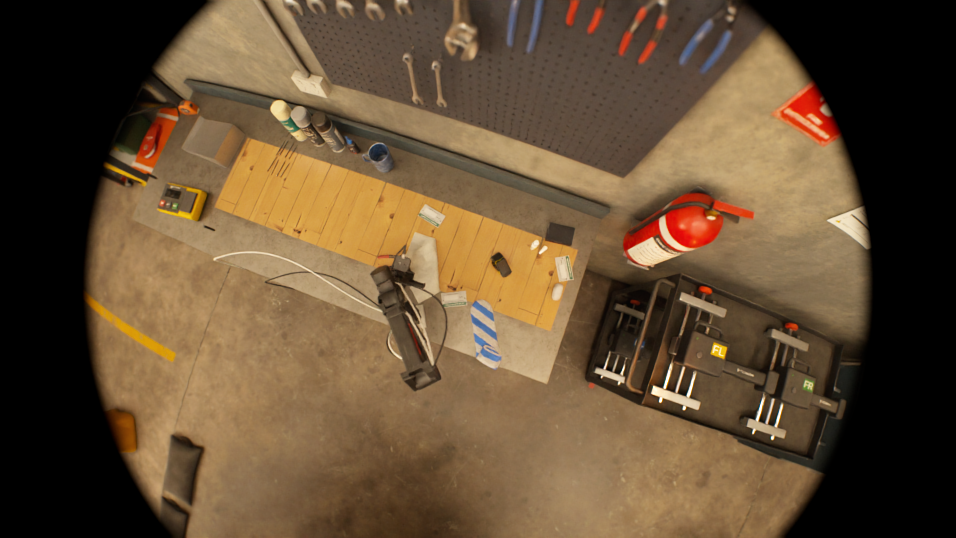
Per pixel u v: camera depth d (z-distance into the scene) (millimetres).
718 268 1428
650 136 801
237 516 2041
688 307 1349
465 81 854
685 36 515
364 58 885
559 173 1182
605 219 1403
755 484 2063
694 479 2074
